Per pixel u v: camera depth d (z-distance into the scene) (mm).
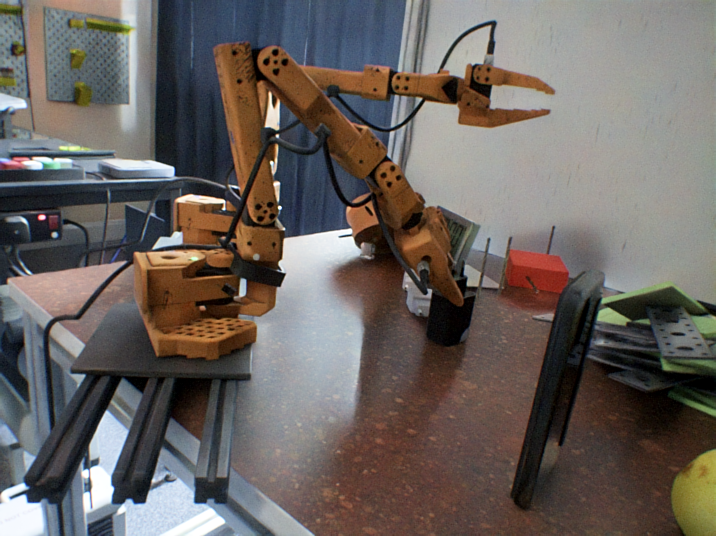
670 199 805
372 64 1941
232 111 426
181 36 2638
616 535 345
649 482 402
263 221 456
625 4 797
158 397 408
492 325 671
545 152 913
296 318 624
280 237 471
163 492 1322
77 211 3056
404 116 1048
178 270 450
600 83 838
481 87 601
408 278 752
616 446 444
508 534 337
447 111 1023
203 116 2658
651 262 837
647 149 817
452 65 1001
